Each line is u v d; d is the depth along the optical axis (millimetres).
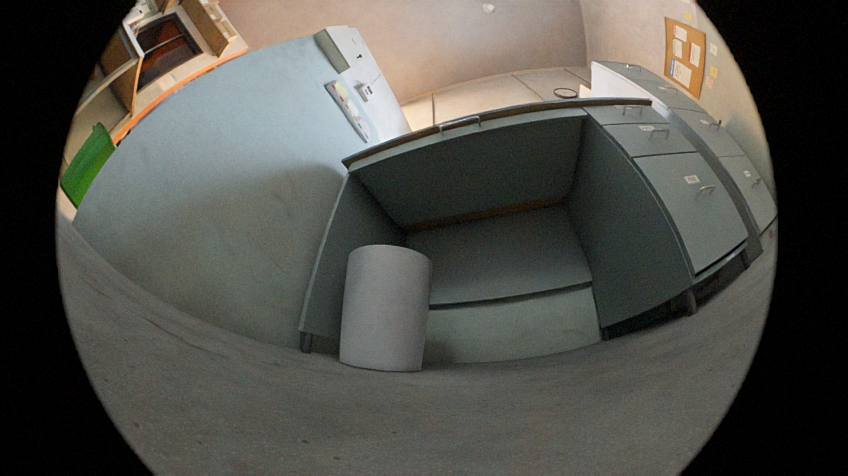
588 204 645
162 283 183
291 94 591
